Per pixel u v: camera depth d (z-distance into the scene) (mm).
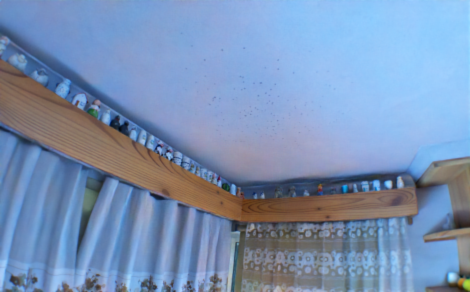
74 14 369
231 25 398
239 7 359
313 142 800
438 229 799
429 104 496
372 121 624
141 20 395
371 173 1023
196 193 934
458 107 472
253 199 1264
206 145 924
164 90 611
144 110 717
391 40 358
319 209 1046
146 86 598
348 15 335
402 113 559
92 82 589
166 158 819
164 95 633
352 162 925
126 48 467
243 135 812
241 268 1253
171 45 457
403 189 860
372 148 783
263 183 1338
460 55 328
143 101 669
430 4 262
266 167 1085
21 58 387
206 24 401
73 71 542
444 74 389
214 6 362
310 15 353
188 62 504
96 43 450
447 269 700
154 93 627
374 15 320
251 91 582
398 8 292
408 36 337
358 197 966
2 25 363
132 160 670
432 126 584
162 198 957
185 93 617
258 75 523
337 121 655
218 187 1090
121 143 641
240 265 1265
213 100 636
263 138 817
